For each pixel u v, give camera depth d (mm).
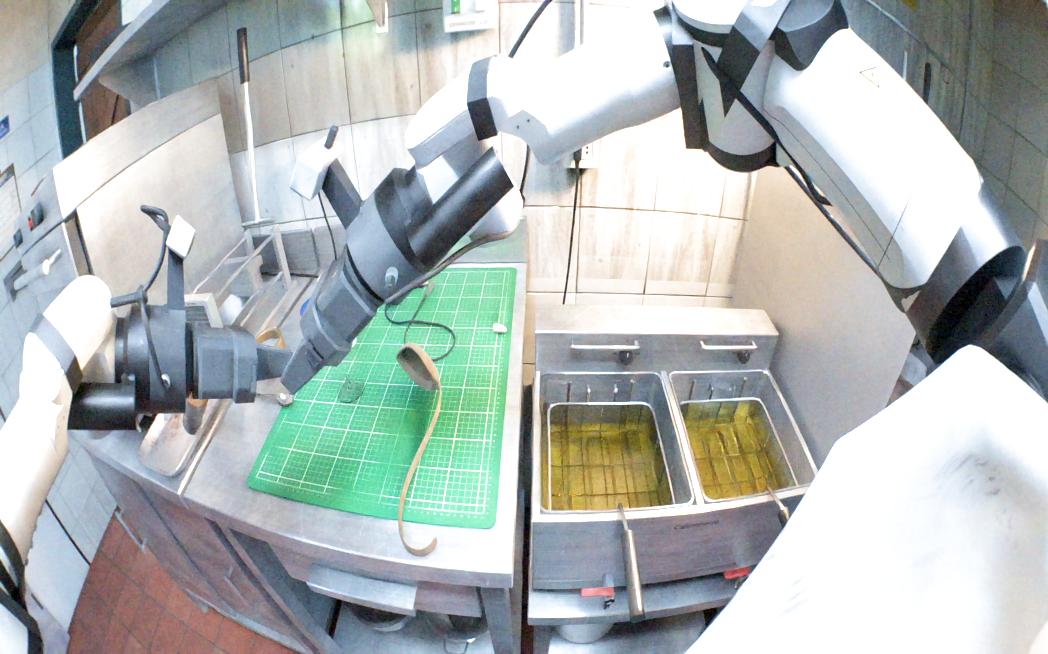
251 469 532
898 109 121
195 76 746
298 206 965
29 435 84
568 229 995
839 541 60
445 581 471
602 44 256
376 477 543
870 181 142
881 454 71
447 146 302
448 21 720
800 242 685
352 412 634
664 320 792
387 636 968
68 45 552
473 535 488
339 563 478
